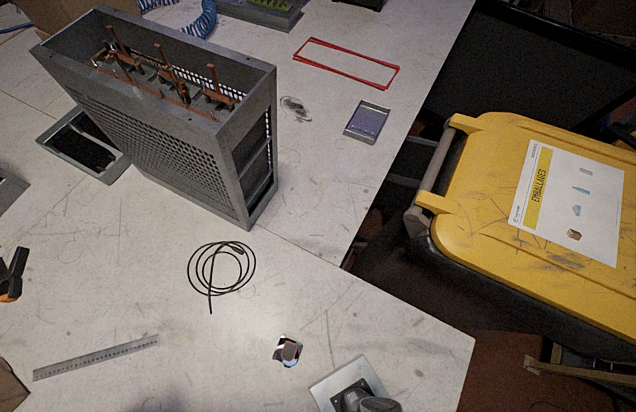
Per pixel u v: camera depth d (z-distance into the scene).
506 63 1.241
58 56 0.325
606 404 1.125
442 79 1.484
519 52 1.183
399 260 0.599
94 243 0.552
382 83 0.727
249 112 0.306
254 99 0.301
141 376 0.449
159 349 0.466
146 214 0.578
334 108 0.693
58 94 0.741
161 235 0.556
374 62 0.763
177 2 0.911
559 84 1.166
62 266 0.533
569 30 1.034
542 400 1.137
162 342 0.469
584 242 0.391
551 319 0.412
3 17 0.895
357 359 0.437
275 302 0.494
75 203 0.594
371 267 0.825
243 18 0.865
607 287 0.363
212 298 0.500
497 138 0.477
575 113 1.197
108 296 0.506
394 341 0.462
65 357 0.464
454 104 1.534
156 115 0.299
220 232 0.555
